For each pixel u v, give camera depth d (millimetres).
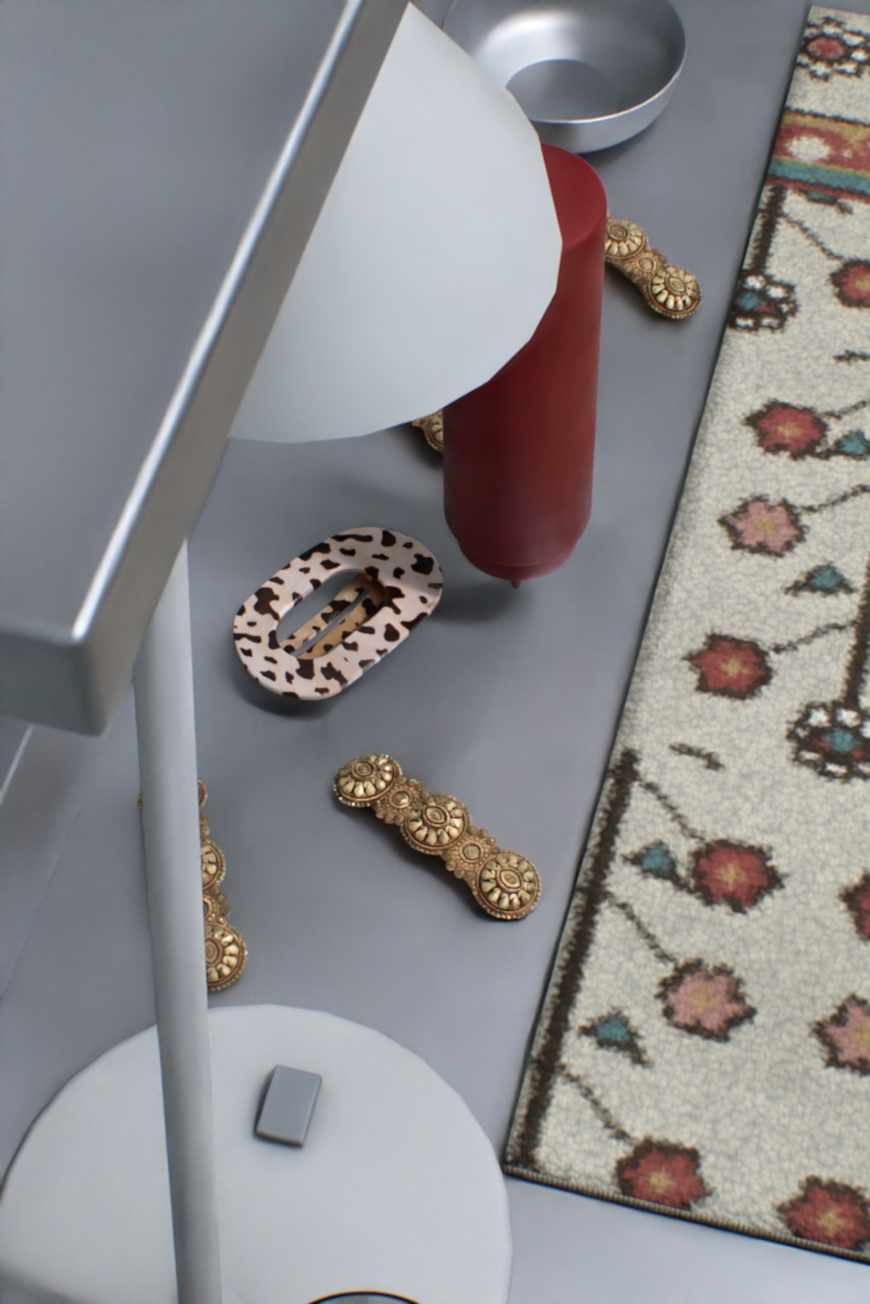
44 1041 851
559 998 850
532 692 934
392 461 999
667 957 859
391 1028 853
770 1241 807
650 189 1088
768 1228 801
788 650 934
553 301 795
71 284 289
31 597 262
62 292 288
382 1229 787
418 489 991
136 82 309
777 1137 820
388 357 532
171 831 568
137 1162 801
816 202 1072
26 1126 832
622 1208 814
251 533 978
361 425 542
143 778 559
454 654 944
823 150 1091
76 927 876
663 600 948
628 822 891
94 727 273
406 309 530
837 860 881
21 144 302
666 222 1077
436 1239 785
